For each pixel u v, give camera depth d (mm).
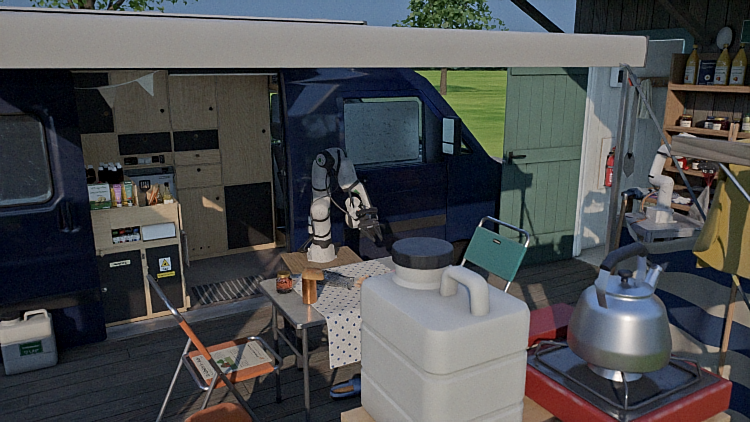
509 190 4948
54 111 3417
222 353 2715
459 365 786
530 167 4981
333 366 2582
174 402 3118
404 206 4893
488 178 5300
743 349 2410
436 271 897
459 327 778
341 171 3227
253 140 5431
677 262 2637
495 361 825
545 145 4992
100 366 3494
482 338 797
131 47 1364
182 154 5136
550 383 953
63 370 3447
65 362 3542
